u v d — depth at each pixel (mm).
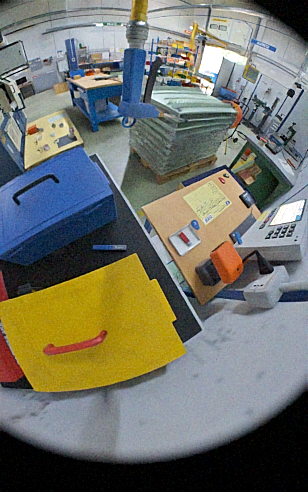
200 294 384
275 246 237
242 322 193
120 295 192
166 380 148
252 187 1556
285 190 928
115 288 197
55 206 265
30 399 103
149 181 1771
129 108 180
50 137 2080
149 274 326
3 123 1341
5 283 294
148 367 137
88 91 1568
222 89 2762
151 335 164
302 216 219
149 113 207
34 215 256
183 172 1832
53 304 180
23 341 142
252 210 525
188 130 1184
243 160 2116
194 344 227
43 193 280
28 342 143
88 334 163
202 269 371
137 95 164
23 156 2075
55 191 282
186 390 103
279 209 370
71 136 1956
